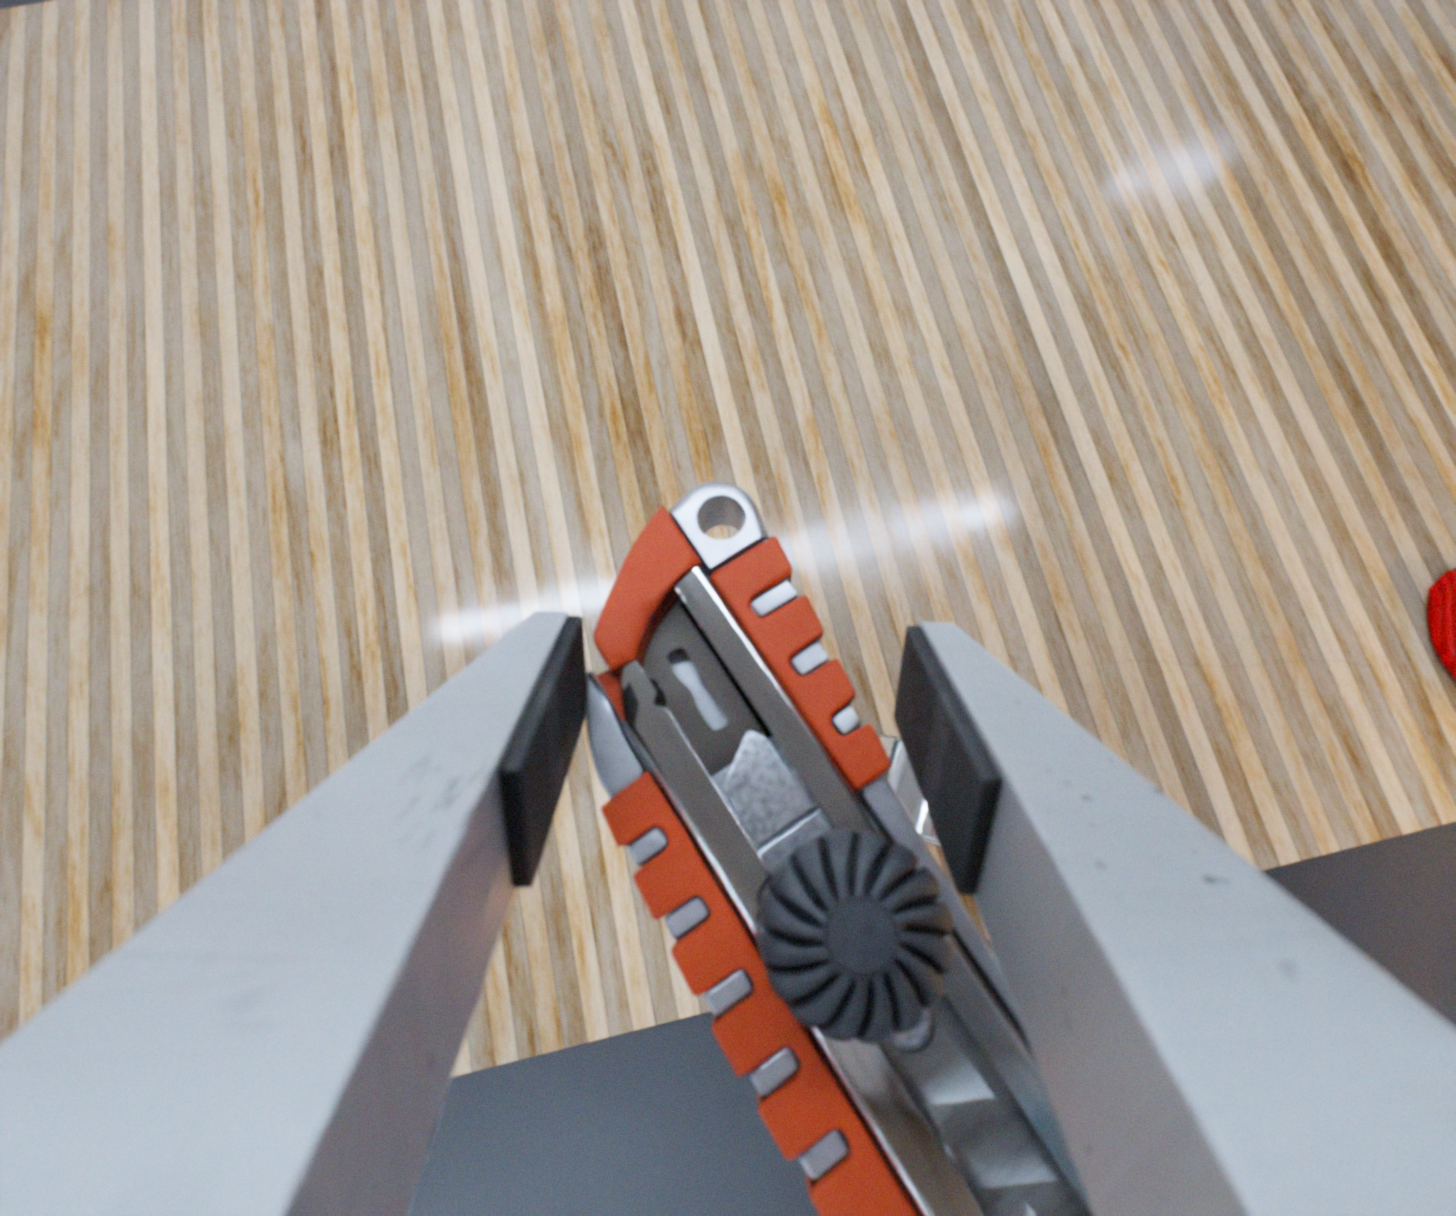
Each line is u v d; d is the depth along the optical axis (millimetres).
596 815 337
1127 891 55
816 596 363
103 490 379
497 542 371
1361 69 449
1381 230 418
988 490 378
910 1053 84
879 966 73
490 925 66
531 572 367
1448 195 425
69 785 341
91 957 322
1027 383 394
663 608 102
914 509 375
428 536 372
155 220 422
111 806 338
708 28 459
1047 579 365
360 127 439
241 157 434
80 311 407
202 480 380
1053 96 444
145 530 373
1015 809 65
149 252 417
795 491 378
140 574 367
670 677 99
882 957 74
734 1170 303
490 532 373
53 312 407
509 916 326
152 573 367
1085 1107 52
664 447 385
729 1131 306
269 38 458
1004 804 68
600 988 318
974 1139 81
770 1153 304
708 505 107
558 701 82
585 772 342
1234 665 354
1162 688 351
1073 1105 53
